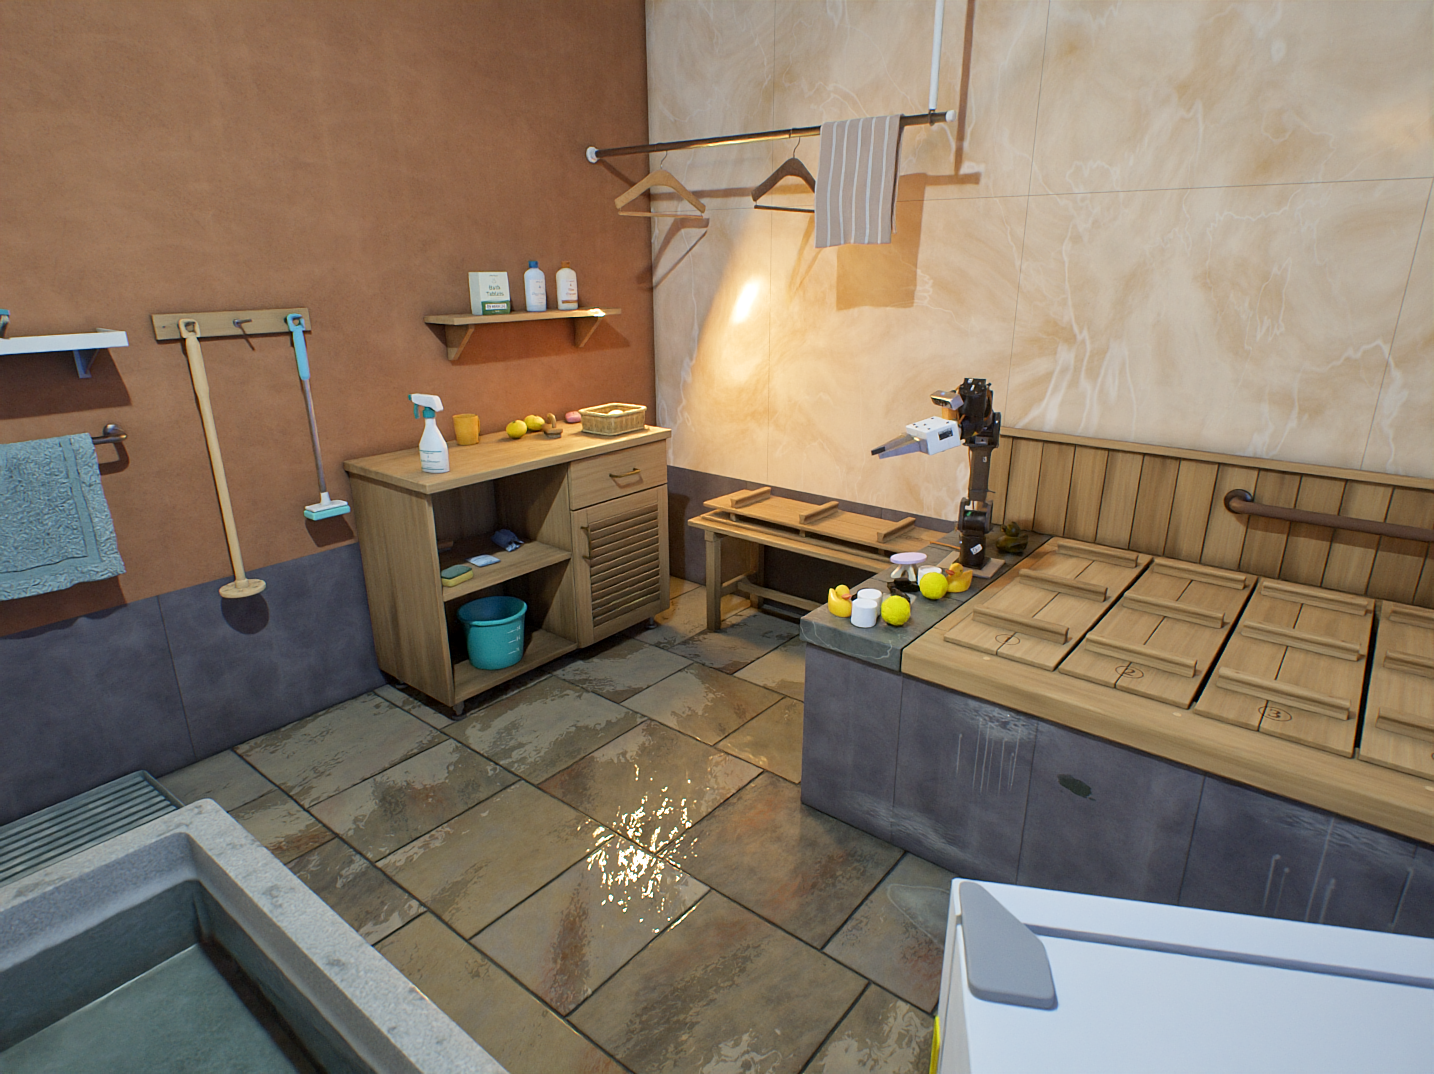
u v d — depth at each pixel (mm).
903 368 2748
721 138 2600
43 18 1772
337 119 2276
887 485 2896
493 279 2622
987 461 2189
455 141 2556
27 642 1969
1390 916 1370
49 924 940
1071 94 2242
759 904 1811
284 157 2192
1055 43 2236
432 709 2595
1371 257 1941
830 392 2945
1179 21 2055
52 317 1884
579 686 2739
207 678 2303
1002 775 1759
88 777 2125
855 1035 1505
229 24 2036
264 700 2441
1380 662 1732
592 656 2942
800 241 2869
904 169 2579
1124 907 644
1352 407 2033
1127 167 2203
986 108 2385
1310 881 1433
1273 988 573
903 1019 1536
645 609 3043
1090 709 1590
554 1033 1511
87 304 1929
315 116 2231
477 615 2748
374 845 1993
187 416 2136
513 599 2753
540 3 2689
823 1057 1464
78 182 1872
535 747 2390
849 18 2568
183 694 2263
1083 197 2287
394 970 827
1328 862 1408
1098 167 2246
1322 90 1921
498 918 1776
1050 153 2311
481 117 2608
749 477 3273
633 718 2543
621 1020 1535
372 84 2329
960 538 2496
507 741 2420
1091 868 1684
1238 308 2128
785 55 2731
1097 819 1649
